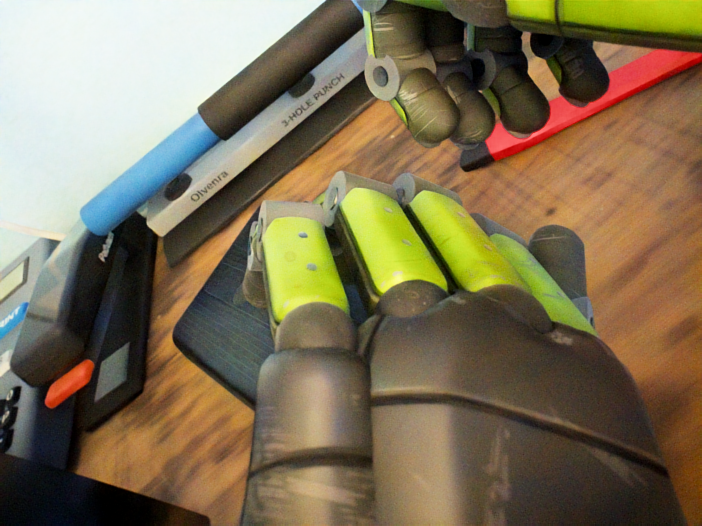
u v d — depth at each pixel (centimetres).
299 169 35.2
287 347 9.1
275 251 11.2
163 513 18.7
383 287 10.5
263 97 29.6
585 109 23.5
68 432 29.0
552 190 22.3
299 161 35.3
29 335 27.8
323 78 35.8
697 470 14.1
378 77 15.1
